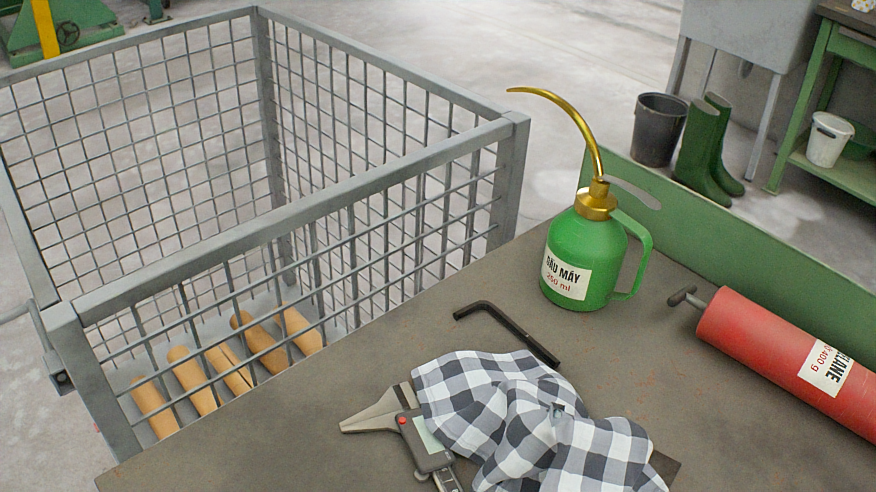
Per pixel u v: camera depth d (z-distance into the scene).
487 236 0.891
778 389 0.519
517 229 2.145
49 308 0.454
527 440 0.389
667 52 3.848
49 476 1.250
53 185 2.233
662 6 4.866
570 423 0.381
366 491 0.429
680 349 0.557
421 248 1.055
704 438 0.476
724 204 2.312
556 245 0.565
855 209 2.428
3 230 1.982
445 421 0.451
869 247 2.197
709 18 2.332
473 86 3.125
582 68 3.450
